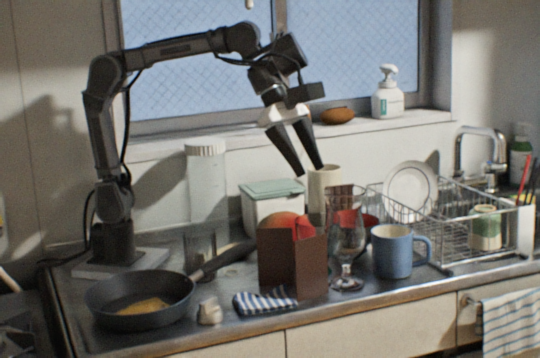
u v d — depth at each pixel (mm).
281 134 1380
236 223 1788
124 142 1556
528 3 1973
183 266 1547
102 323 1301
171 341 1247
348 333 1375
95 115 1487
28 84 1564
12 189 1599
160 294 1433
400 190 1744
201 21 1798
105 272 1518
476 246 1554
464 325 1471
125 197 1543
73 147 1626
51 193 1631
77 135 1624
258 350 1314
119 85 1522
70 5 1561
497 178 1979
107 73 1444
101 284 1408
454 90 1943
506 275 1476
